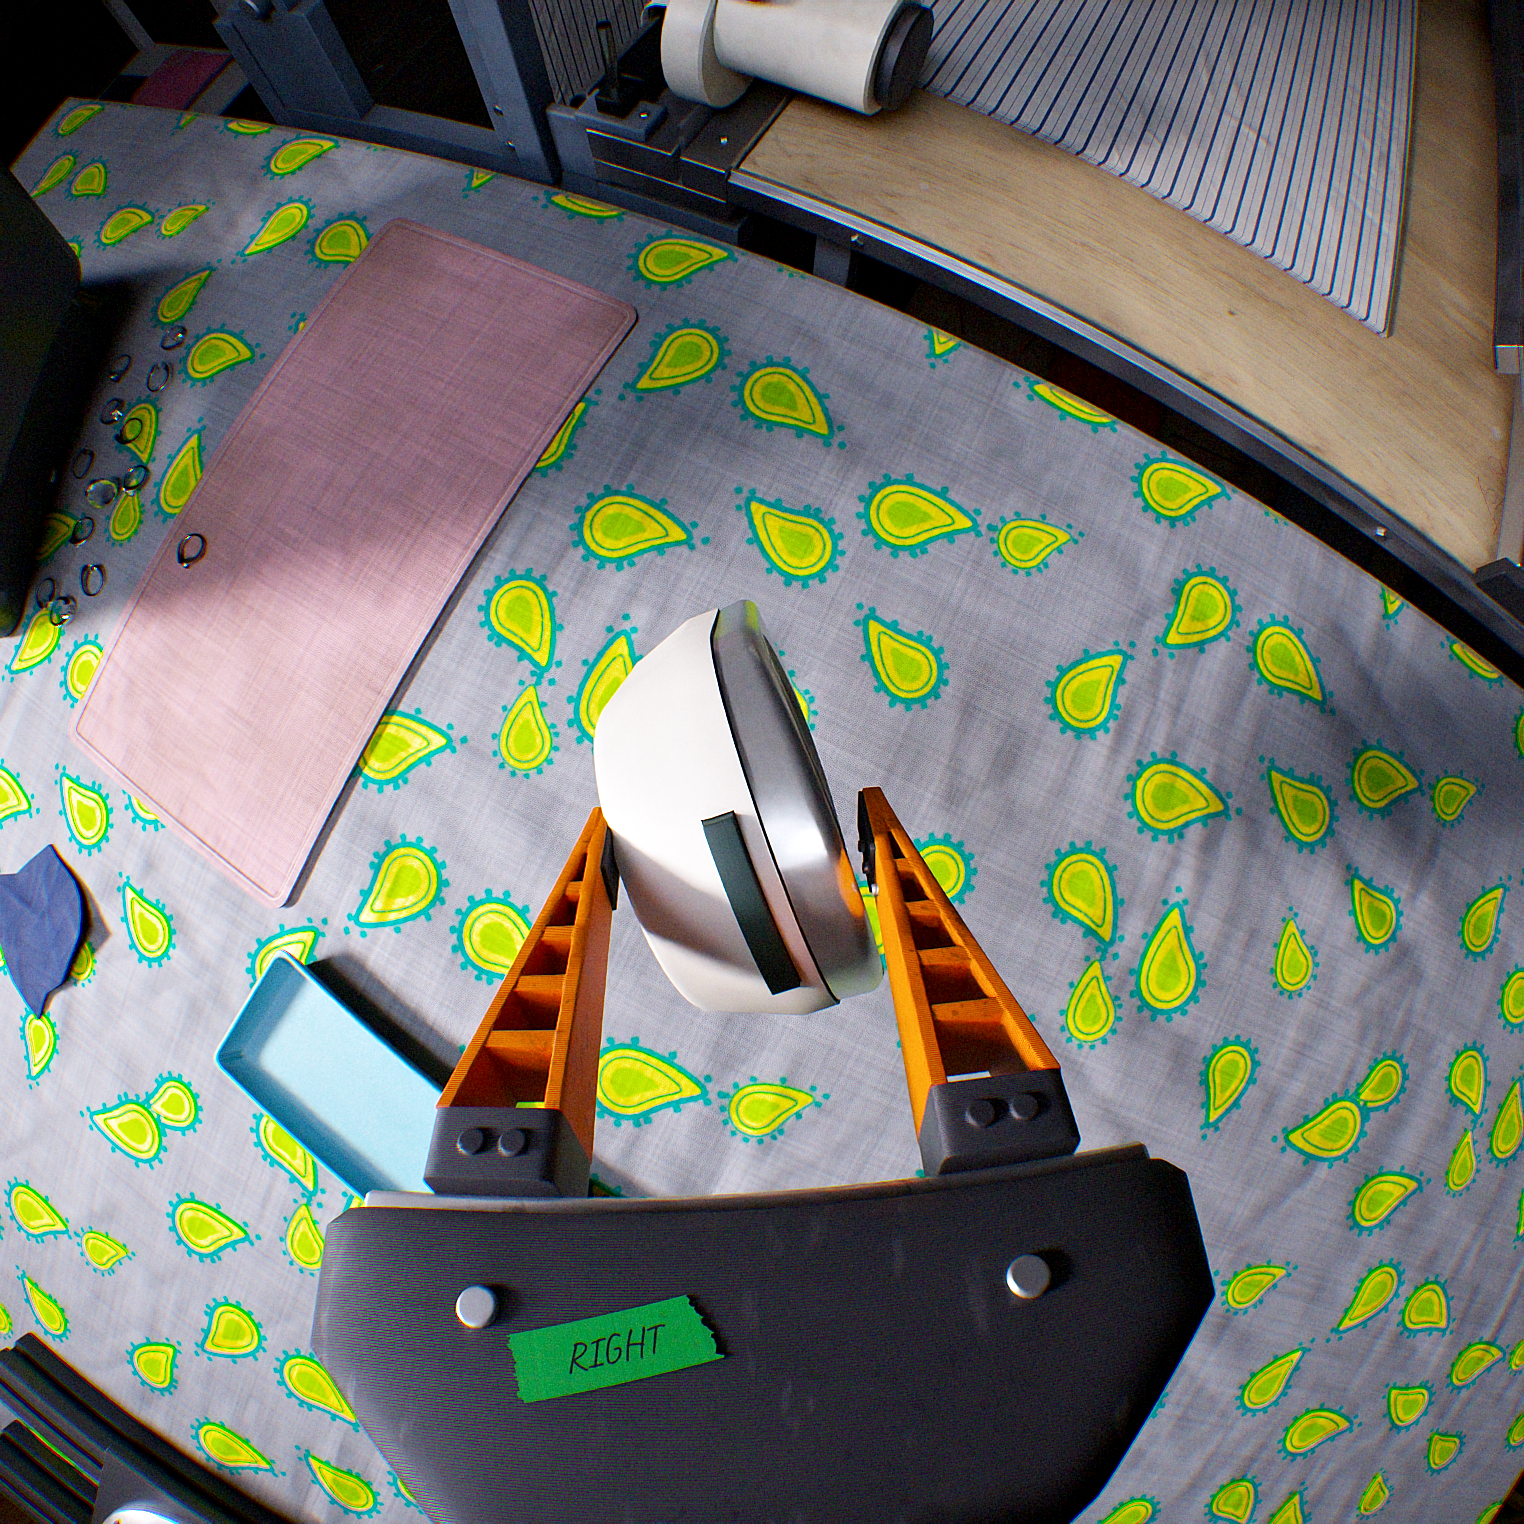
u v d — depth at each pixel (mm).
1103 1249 86
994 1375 75
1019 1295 82
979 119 480
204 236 454
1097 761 419
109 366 442
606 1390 76
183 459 433
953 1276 85
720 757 161
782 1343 80
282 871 402
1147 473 439
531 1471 67
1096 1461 66
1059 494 436
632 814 167
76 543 420
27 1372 331
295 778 408
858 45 358
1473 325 474
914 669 423
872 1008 404
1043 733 420
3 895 397
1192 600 430
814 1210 95
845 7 346
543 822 412
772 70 393
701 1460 69
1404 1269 384
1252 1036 403
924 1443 69
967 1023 124
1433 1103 398
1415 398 463
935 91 481
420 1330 80
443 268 444
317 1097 387
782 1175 393
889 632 425
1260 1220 390
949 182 472
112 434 435
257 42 472
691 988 176
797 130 476
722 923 161
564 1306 84
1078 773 418
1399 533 449
